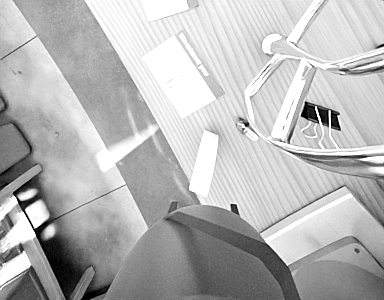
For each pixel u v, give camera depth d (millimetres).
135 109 1269
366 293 160
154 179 1318
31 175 1425
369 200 179
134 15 196
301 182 188
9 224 1308
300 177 188
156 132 1263
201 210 70
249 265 53
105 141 1352
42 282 1339
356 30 160
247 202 203
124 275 55
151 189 1333
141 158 1315
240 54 181
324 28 164
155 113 209
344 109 171
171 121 207
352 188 180
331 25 162
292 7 166
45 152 1463
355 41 161
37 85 1389
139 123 1279
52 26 1293
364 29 159
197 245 55
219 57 185
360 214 172
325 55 167
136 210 1382
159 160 1289
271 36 167
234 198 205
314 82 172
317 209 181
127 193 1378
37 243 1327
